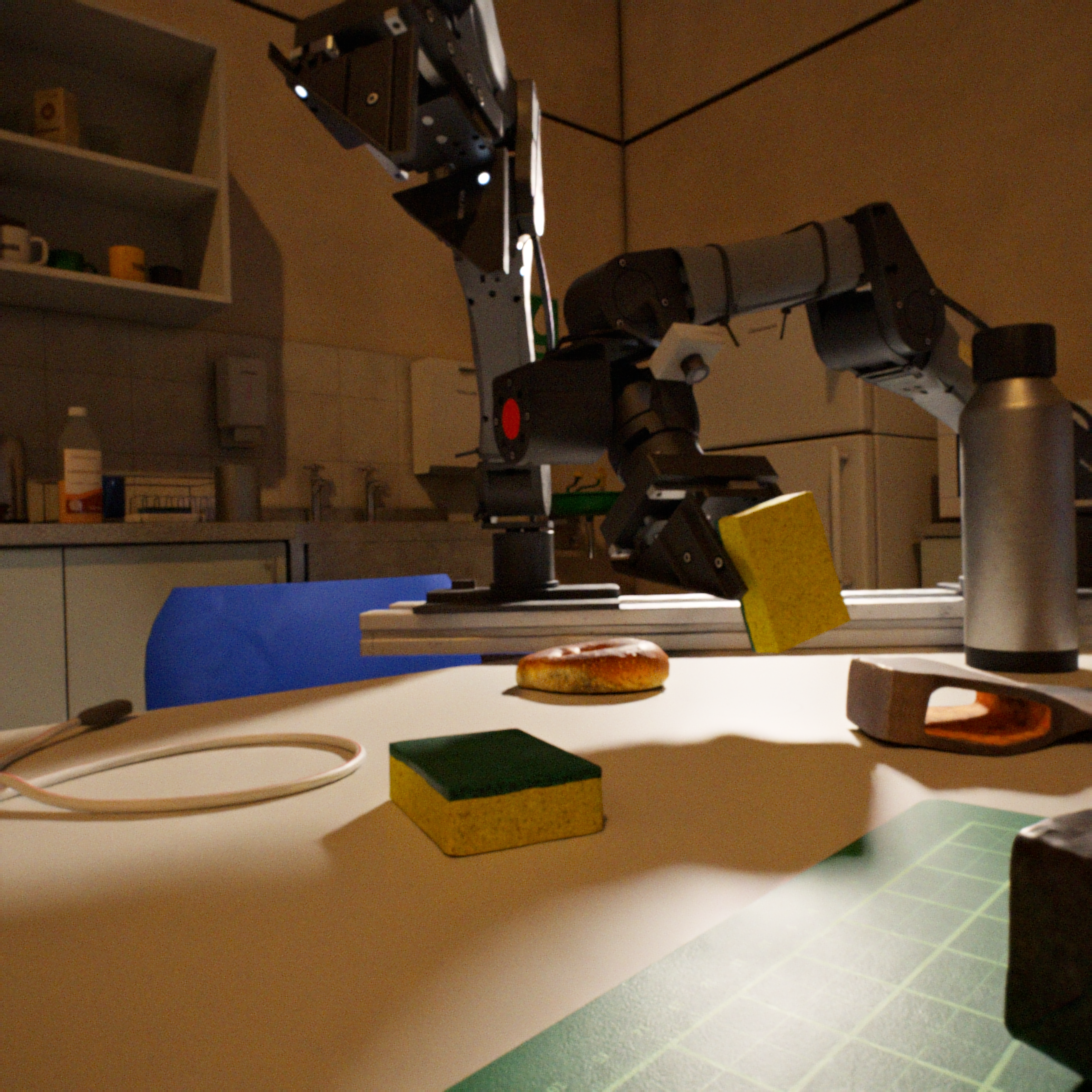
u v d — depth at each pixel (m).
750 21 3.079
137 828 0.334
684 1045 0.177
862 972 0.205
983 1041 0.176
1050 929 0.155
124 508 2.020
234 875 0.284
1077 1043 0.149
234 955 0.228
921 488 2.277
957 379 0.750
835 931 0.226
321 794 0.374
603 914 0.247
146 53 2.208
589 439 0.585
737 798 0.352
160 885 0.277
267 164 2.602
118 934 0.242
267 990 0.209
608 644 0.642
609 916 0.245
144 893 0.271
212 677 0.981
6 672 1.649
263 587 1.038
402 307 2.889
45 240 2.209
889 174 2.708
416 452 2.880
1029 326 0.640
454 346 3.019
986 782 0.365
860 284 0.699
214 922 0.248
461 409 2.887
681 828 0.318
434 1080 0.172
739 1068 0.169
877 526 2.147
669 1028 0.183
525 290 0.770
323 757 0.439
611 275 0.600
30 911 0.259
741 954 0.215
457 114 0.473
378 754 0.442
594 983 0.208
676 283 0.624
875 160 2.742
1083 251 2.311
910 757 0.409
